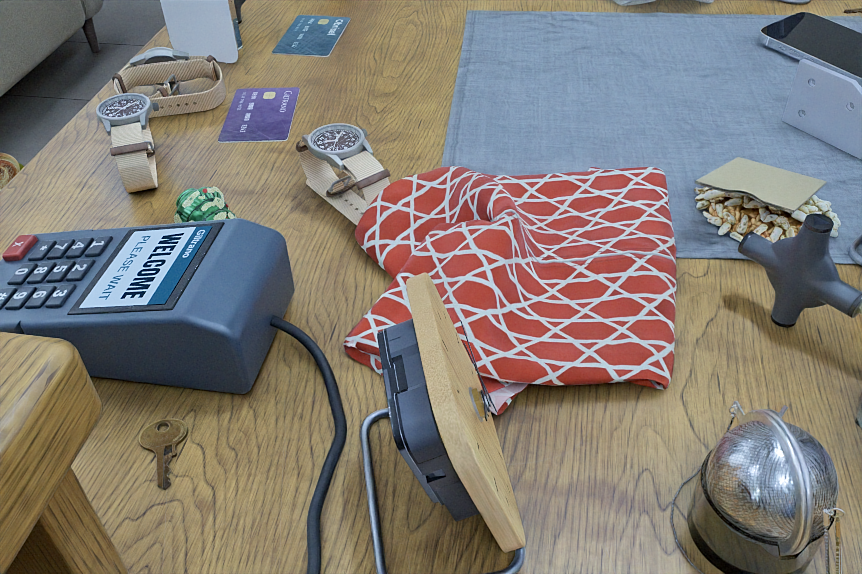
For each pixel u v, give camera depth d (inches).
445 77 27.06
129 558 13.91
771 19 29.85
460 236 17.92
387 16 30.96
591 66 27.34
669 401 16.26
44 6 96.28
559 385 16.65
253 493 14.85
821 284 16.48
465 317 16.39
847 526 14.05
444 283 17.41
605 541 13.94
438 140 24.03
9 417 8.51
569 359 16.25
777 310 17.64
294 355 17.48
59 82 105.54
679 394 16.40
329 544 14.02
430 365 11.68
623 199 20.50
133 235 17.79
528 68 27.33
